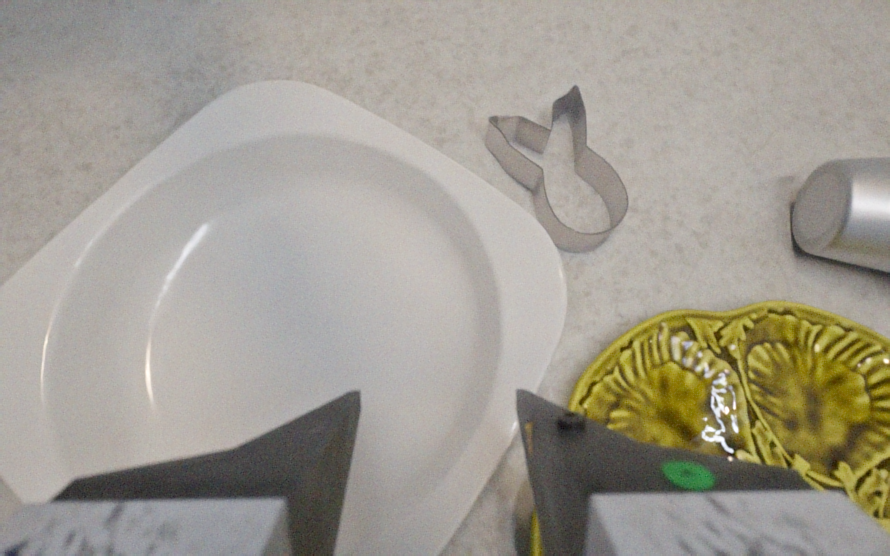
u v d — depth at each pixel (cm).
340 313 24.3
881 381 23.0
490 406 19.4
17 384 19.1
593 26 33.4
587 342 24.9
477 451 18.7
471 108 30.5
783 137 30.1
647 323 23.3
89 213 22.1
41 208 27.2
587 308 25.6
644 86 31.4
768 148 29.7
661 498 6.6
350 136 24.2
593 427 9.6
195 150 23.6
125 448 20.6
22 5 33.1
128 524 6.1
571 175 28.7
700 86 31.5
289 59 31.7
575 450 8.4
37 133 29.1
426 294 24.6
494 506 21.9
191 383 22.8
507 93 31.0
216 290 24.6
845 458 21.6
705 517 6.2
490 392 19.8
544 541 9.5
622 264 26.6
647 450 8.4
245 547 5.8
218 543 5.8
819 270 26.7
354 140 24.2
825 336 23.6
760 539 5.9
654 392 23.0
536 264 21.2
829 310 25.8
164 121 29.6
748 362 23.1
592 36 33.0
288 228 25.9
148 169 23.1
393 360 23.4
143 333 23.3
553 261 20.9
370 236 25.8
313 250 25.5
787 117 30.7
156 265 24.2
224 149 23.9
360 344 23.7
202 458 8.1
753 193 28.5
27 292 20.4
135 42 32.0
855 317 25.7
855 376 23.2
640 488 7.1
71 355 20.7
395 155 24.0
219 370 23.1
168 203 23.9
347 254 25.5
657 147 29.6
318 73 31.3
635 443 8.7
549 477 9.1
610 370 22.5
